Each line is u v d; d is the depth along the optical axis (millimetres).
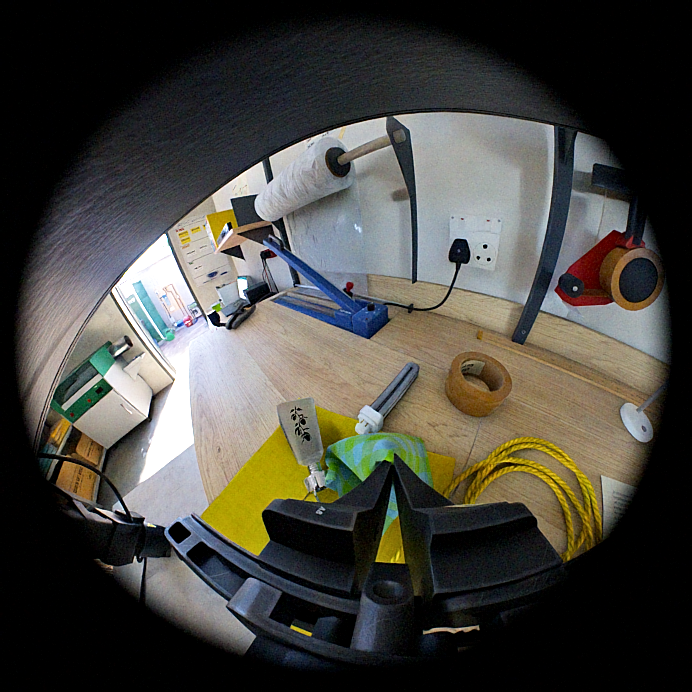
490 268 289
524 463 125
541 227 182
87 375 635
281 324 567
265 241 613
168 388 1670
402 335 407
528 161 127
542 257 186
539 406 176
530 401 190
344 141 344
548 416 156
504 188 195
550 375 207
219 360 451
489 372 235
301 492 170
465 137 177
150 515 129
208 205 1450
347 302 481
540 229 185
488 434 179
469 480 142
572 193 98
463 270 370
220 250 1277
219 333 618
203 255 1666
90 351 824
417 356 340
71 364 619
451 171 248
